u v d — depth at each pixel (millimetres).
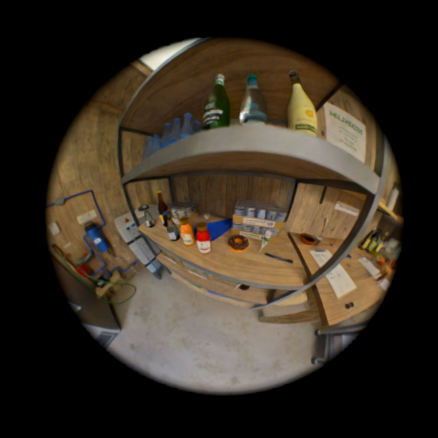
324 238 405
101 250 269
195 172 565
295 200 443
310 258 285
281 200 479
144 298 449
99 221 305
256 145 76
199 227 260
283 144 65
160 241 348
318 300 110
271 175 423
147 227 443
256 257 303
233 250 321
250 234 403
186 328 326
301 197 419
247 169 387
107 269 311
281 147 67
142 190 794
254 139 73
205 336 288
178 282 774
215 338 279
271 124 289
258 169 345
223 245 368
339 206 302
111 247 419
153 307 407
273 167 249
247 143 78
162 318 343
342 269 145
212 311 527
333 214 347
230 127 73
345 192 244
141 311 307
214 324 405
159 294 566
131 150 476
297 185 369
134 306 311
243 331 337
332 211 345
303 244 390
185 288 724
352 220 258
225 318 465
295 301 378
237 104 203
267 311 488
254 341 233
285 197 462
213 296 625
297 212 469
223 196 603
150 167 141
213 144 90
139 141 512
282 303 439
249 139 75
